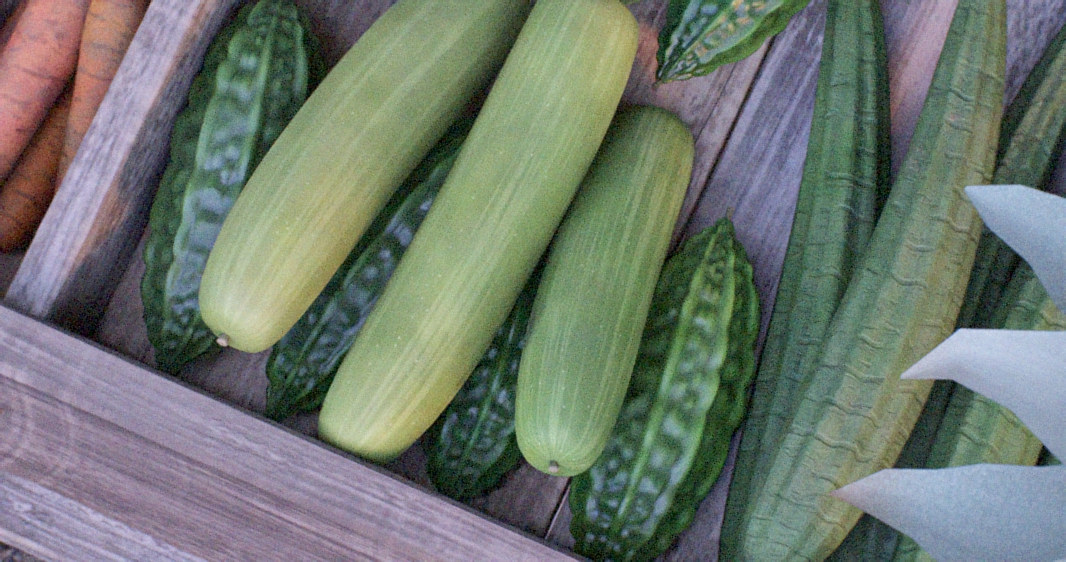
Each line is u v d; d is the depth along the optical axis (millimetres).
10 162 1234
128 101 1197
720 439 1190
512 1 1220
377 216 1211
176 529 1261
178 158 1224
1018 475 331
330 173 1163
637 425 1175
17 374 1149
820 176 1216
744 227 1251
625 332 1150
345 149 1168
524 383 1137
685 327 1182
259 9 1230
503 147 1168
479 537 1126
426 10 1204
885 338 1153
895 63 1261
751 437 1196
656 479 1174
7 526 1749
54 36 1234
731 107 1262
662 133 1213
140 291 1220
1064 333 306
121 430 1149
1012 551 331
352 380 1146
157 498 1225
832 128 1223
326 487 1133
